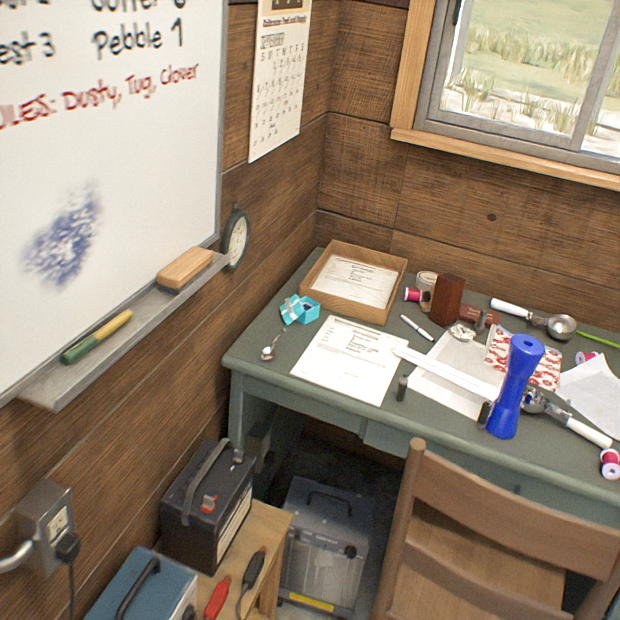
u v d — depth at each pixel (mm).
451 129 1645
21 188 653
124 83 780
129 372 1002
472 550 1332
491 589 1000
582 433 1231
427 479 949
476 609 1209
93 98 729
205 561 1220
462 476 909
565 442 1225
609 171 1546
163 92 871
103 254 828
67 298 776
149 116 852
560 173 1526
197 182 1040
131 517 1144
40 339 745
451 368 1389
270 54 1216
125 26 753
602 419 1306
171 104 899
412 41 1557
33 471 818
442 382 1346
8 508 787
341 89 1691
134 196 866
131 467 1093
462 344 1496
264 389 1363
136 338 851
